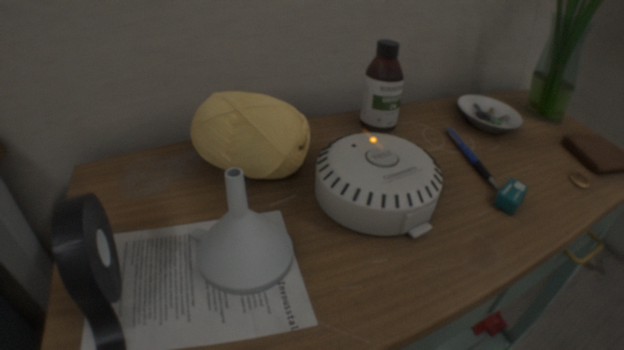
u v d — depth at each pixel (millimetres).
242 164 336
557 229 317
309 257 290
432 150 433
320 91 499
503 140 466
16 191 379
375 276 275
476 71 601
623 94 1236
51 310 221
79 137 387
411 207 293
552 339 936
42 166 381
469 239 309
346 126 473
